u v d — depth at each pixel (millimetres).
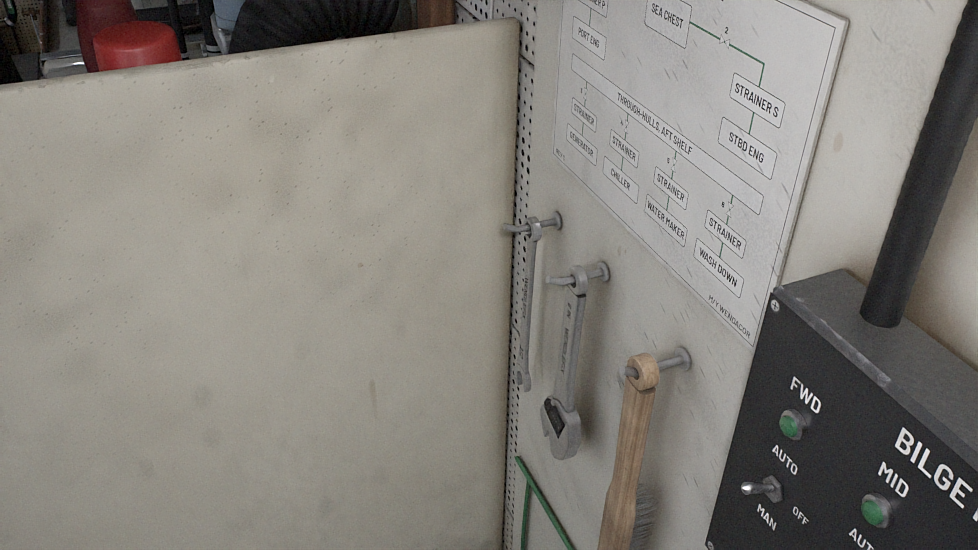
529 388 798
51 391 738
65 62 2030
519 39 732
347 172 736
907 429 341
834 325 377
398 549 1060
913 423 337
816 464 399
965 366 356
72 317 707
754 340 493
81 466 794
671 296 574
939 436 328
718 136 481
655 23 514
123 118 634
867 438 363
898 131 368
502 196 819
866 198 394
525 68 745
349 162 731
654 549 687
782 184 440
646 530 693
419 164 761
